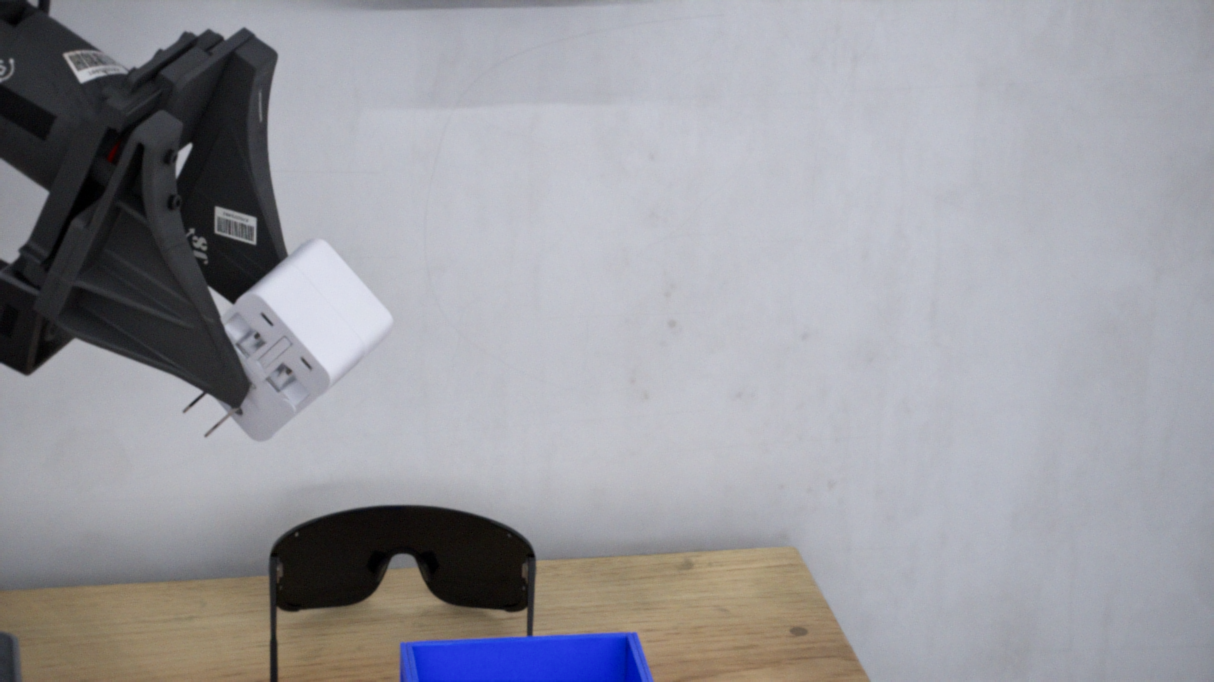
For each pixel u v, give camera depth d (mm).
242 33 1098
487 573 1397
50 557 1441
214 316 1072
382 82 1377
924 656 1566
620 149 1414
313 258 1065
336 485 1457
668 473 1491
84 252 1056
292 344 1073
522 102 1395
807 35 1410
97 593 1410
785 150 1432
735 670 1361
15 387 1402
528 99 1395
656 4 1388
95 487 1431
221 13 1348
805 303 1467
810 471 1507
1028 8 1427
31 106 1066
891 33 1418
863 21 1413
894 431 1507
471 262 1423
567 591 1430
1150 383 1526
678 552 1511
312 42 1362
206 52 1091
